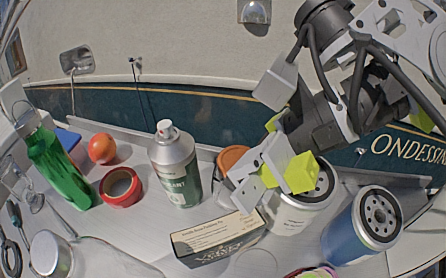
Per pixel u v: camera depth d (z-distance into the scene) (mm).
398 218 117
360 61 84
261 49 571
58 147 201
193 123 882
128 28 637
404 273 86
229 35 570
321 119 132
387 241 100
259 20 487
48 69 991
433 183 570
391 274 113
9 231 142
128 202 275
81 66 936
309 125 143
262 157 132
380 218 134
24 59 1034
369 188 163
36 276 101
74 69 900
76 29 687
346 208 175
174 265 204
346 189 288
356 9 361
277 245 225
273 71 113
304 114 150
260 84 119
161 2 538
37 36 784
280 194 177
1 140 285
